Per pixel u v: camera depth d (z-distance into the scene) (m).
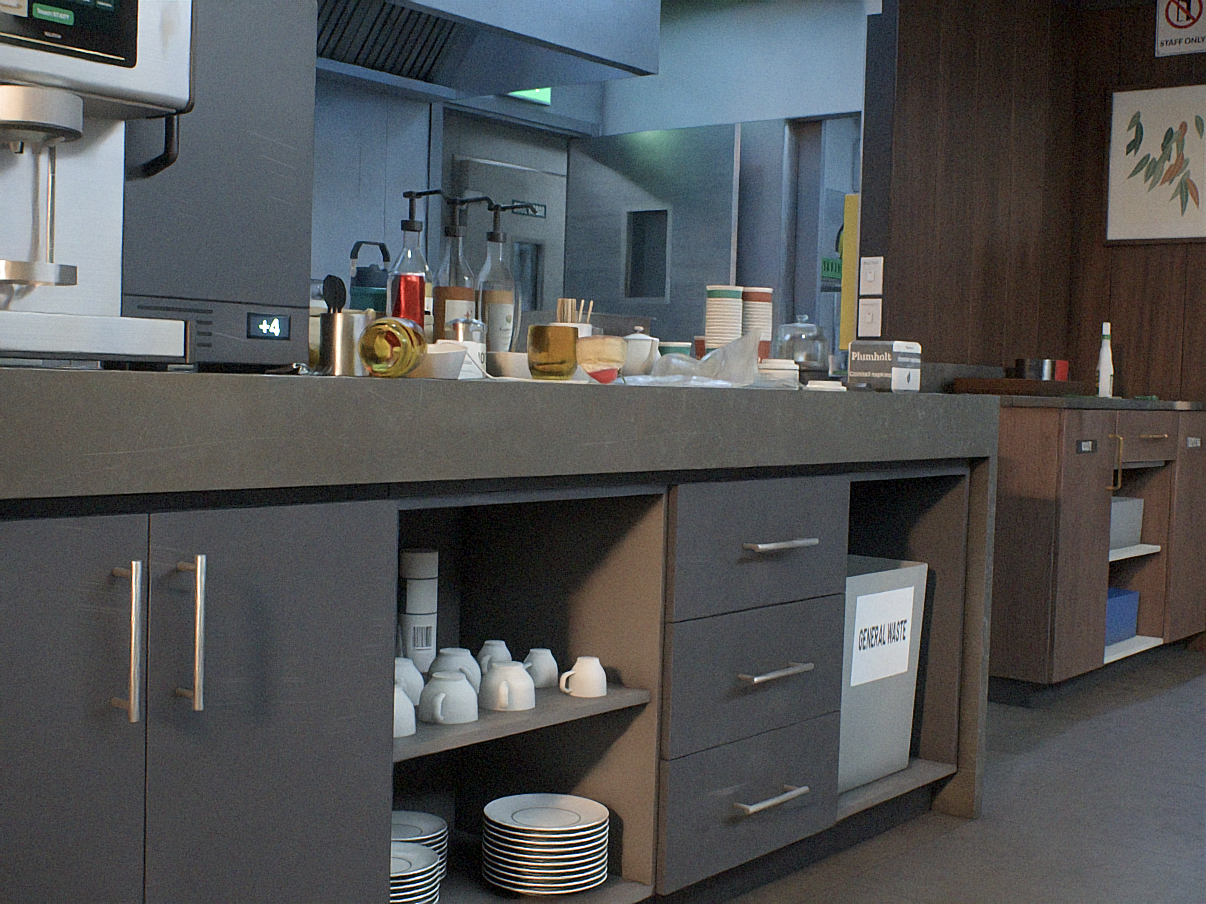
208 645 1.715
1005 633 4.511
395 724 2.059
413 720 2.088
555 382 2.212
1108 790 3.564
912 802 3.275
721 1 6.841
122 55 1.584
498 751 2.642
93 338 1.563
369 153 6.140
